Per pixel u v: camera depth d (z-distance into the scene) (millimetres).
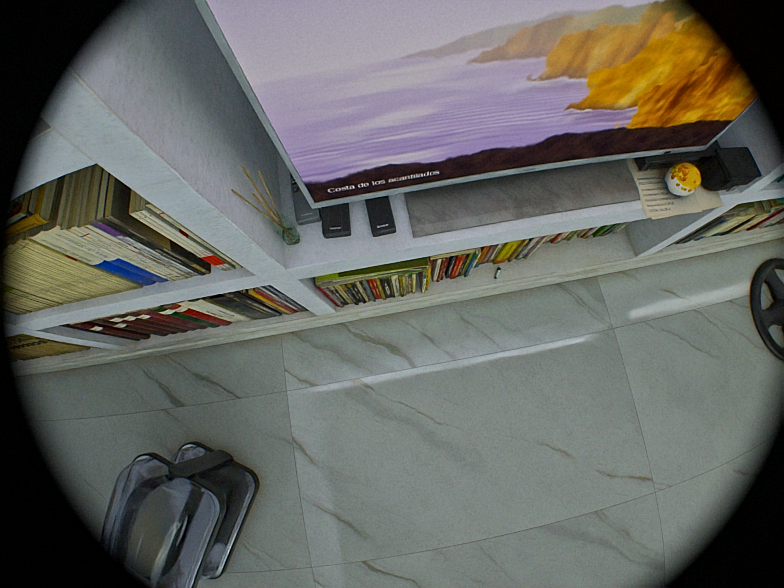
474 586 1022
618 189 710
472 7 336
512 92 469
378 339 1248
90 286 629
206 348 1254
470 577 1031
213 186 438
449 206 707
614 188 711
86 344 965
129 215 474
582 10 350
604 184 713
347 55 370
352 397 1197
